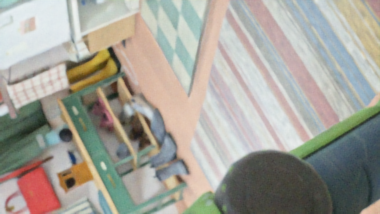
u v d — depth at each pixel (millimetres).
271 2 2088
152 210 4536
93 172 4301
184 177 4310
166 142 4112
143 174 4694
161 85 3838
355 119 136
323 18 1834
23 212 4518
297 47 2059
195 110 3417
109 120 4554
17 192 4477
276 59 2240
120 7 3560
